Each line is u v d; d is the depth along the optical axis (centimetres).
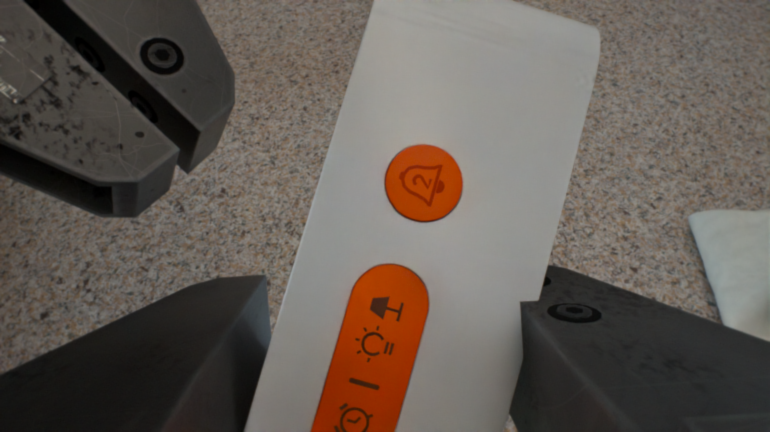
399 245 9.0
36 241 34.8
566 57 9.4
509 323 9.0
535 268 9.1
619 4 49.0
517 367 8.9
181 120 10.6
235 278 11.1
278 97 42.7
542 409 8.0
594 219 34.1
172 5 10.9
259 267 32.9
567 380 6.8
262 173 37.7
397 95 9.1
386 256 8.9
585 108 9.3
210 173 37.9
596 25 47.1
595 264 32.1
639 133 38.7
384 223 9.0
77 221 35.7
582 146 38.1
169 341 8.0
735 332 7.4
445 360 8.9
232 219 35.3
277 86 43.5
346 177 9.0
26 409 6.1
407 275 8.9
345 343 8.7
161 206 36.2
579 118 9.3
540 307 8.7
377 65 9.2
